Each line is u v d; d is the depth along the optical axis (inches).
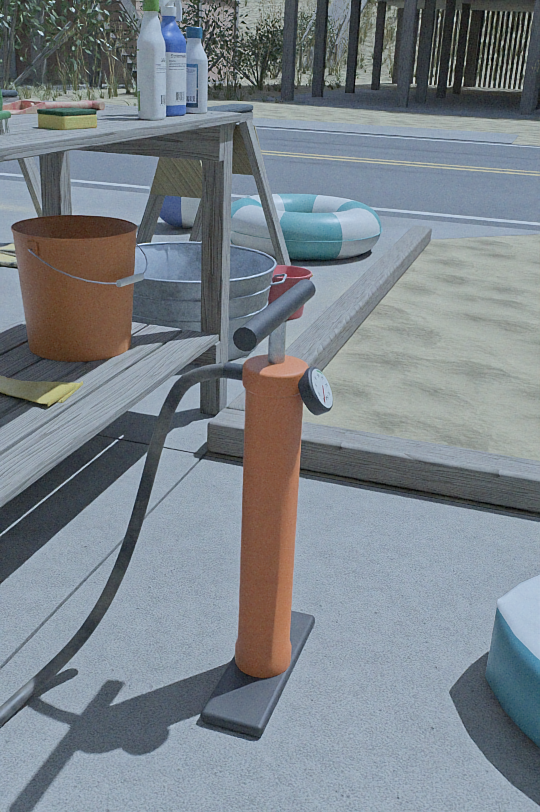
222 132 82.08
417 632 59.96
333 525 73.15
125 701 52.51
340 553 69.08
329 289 146.69
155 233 185.00
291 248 162.15
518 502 76.33
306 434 81.78
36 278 77.70
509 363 114.48
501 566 68.24
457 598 63.94
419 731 51.15
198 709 52.12
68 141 55.76
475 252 180.02
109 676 54.53
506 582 66.17
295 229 160.95
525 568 68.11
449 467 77.33
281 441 47.77
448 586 65.35
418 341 121.81
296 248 162.01
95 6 626.06
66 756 48.27
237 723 50.14
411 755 49.36
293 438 48.16
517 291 150.71
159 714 51.60
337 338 113.45
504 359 115.93
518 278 159.83
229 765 48.13
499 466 76.98
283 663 53.97
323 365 108.17
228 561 67.35
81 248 75.99
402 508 76.38
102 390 74.29
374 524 73.58
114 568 53.53
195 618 60.44
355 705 52.98
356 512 75.39
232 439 83.52
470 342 122.34
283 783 47.10
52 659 53.17
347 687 54.46
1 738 49.32
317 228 161.11
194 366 108.43
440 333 125.79
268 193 154.10
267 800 45.99
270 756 48.87
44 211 91.91
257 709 51.10
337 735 50.58
